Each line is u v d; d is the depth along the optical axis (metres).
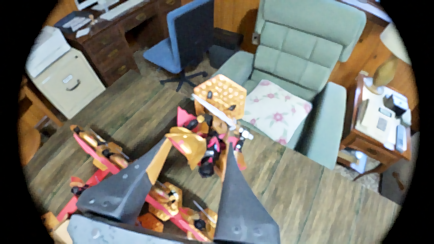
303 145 0.960
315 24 0.883
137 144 0.503
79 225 0.094
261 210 0.108
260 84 1.114
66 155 0.483
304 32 0.975
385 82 0.963
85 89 1.362
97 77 1.415
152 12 1.601
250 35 1.787
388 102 0.927
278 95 1.022
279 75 1.179
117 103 0.594
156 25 1.814
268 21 1.045
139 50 2.337
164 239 0.091
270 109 0.962
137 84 0.645
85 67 1.284
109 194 0.116
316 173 0.445
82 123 0.549
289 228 0.375
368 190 0.411
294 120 0.947
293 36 1.001
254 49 1.887
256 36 1.753
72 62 1.176
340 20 0.810
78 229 0.092
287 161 0.466
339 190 0.417
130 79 0.663
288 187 0.428
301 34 0.979
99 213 0.108
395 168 1.115
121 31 1.425
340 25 0.820
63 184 0.433
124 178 0.129
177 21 1.038
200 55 1.414
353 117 0.939
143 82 0.651
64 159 0.476
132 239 0.090
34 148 0.998
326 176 0.439
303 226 0.376
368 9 1.052
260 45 1.152
